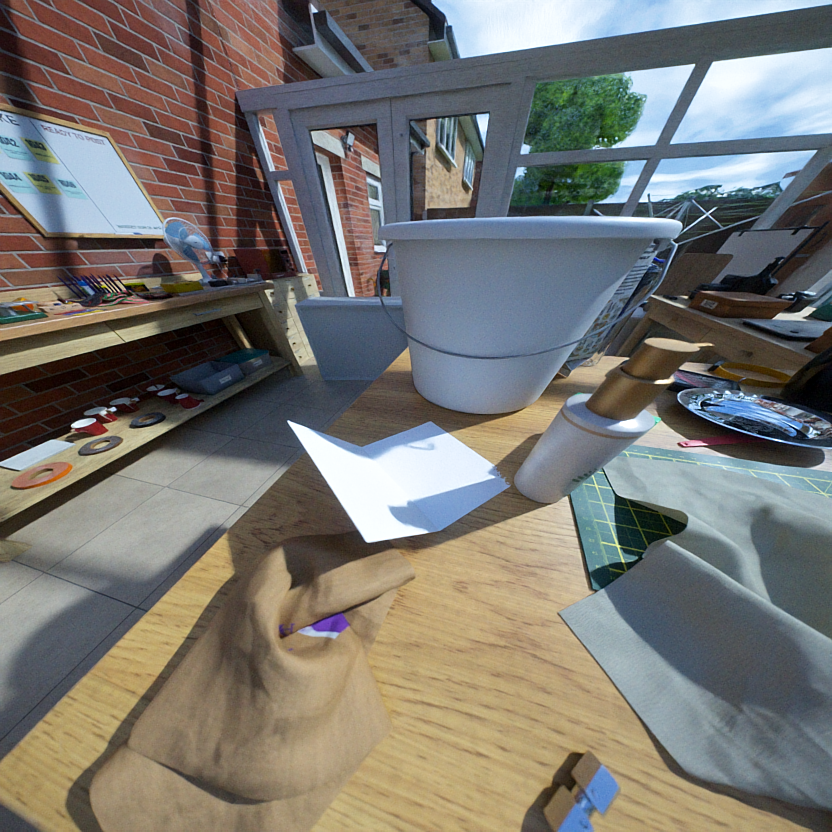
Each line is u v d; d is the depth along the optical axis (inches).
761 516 8.98
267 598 5.69
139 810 4.27
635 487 10.57
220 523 41.85
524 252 7.69
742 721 5.12
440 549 8.58
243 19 64.56
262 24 68.89
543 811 4.51
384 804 4.69
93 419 50.08
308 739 4.57
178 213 61.33
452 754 5.14
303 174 76.57
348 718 4.97
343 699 5.20
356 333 72.26
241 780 4.23
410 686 5.93
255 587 5.98
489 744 5.24
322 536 8.11
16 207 41.27
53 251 45.74
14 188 40.62
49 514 43.29
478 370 12.00
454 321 10.35
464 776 4.93
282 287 80.37
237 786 4.21
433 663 6.26
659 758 5.10
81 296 49.49
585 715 5.56
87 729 5.41
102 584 34.39
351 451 10.83
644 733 5.36
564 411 7.23
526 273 8.18
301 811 4.40
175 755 4.57
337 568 6.55
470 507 9.87
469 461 12.02
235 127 68.55
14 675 27.15
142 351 60.99
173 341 66.56
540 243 7.44
